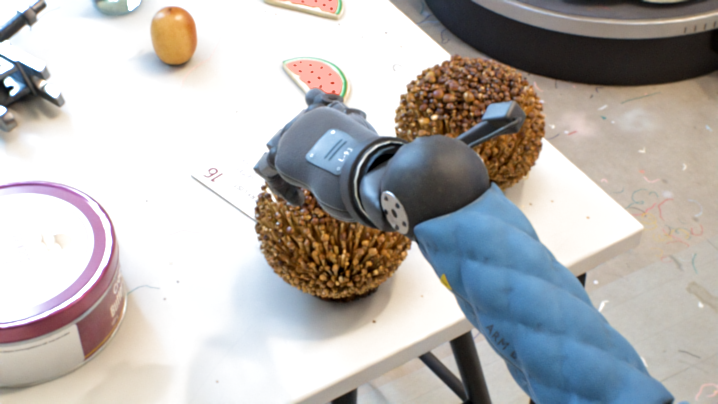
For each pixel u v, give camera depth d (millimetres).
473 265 801
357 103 1419
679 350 2114
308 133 969
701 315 2167
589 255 1245
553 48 2581
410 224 830
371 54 1482
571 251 1246
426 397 2063
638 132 2507
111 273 1153
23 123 1414
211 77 1461
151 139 1387
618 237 1258
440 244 814
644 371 777
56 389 1146
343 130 957
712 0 2528
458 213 816
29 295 1122
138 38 1519
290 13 1545
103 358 1170
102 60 1491
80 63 1488
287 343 1175
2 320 1102
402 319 1191
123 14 1555
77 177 1347
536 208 1291
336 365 1155
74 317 1122
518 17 2560
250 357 1165
